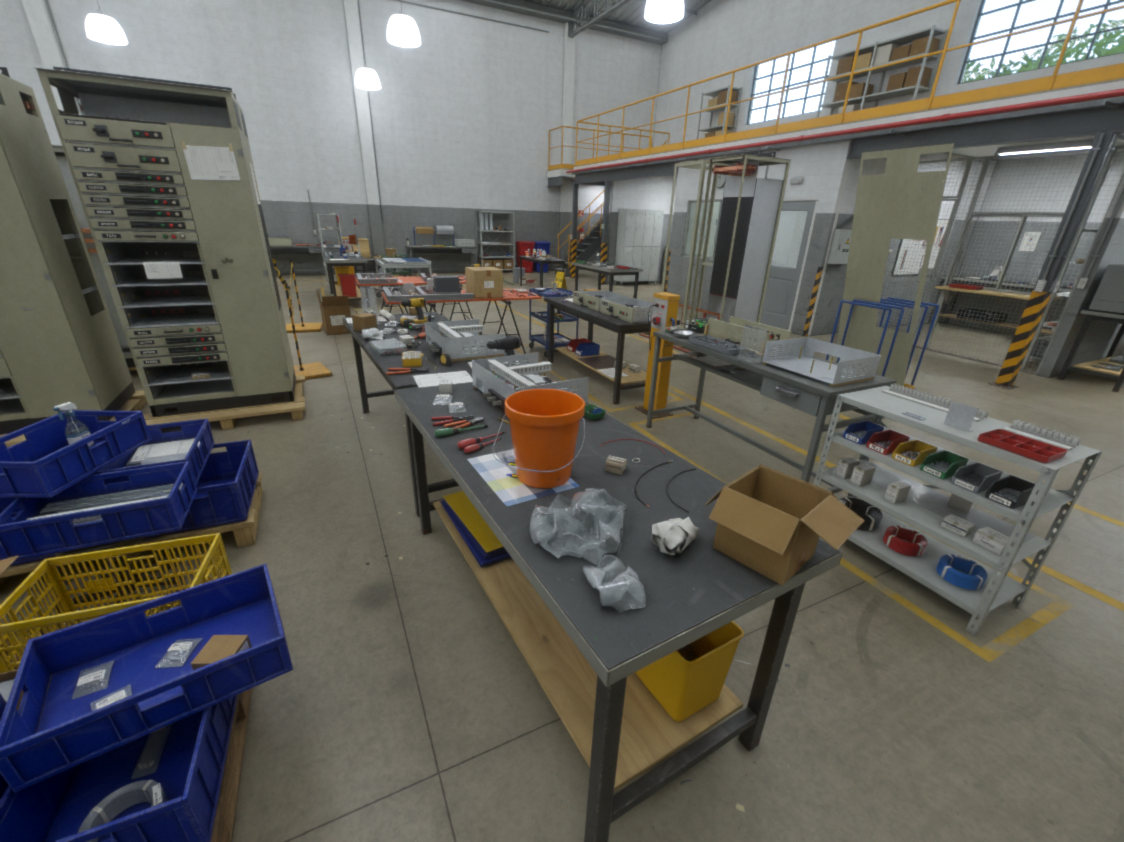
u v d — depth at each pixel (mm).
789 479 1318
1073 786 1596
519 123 14484
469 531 2354
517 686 1873
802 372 2894
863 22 10104
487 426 2046
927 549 2559
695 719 1562
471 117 13864
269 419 4171
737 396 5100
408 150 13477
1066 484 3524
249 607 1709
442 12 12674
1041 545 2185
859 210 4575
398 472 3388
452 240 14863
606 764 1193
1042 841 1449
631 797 1361
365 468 3427
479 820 1454
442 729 1708
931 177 3974
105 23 8820
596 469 1736
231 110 3384
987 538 2137
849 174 7086
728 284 6491
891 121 6347
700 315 9484
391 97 12861
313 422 4140
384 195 13621
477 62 13433
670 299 4095
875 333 4824
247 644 1491
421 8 12451
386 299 5285
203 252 3587
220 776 1391
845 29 10443
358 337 3445
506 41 13556
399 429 4061
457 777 1564
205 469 2886
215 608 1661
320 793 1509
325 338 6867
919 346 7427
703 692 1541
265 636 1595
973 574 2352
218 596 1653
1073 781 1610
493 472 1691
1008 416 4792
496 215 15168
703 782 1572
